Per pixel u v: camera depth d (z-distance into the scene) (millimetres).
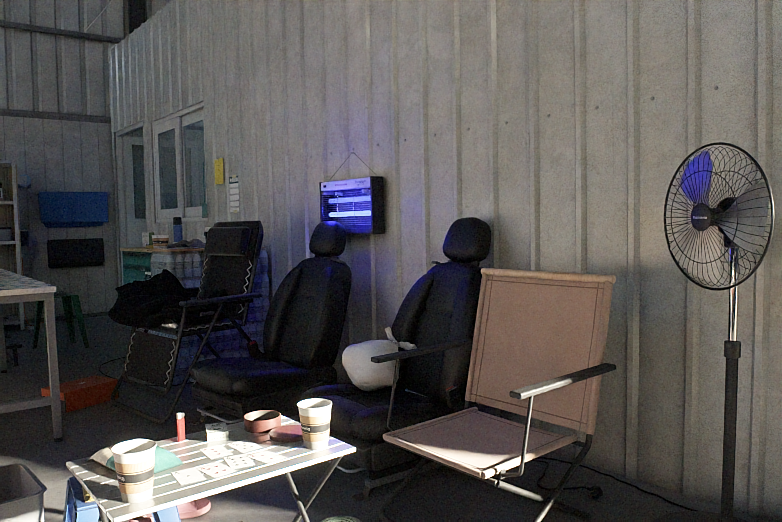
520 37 2656
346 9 3581
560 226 2560
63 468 2569
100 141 7051
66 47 6848
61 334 5914
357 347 2598
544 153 2599
